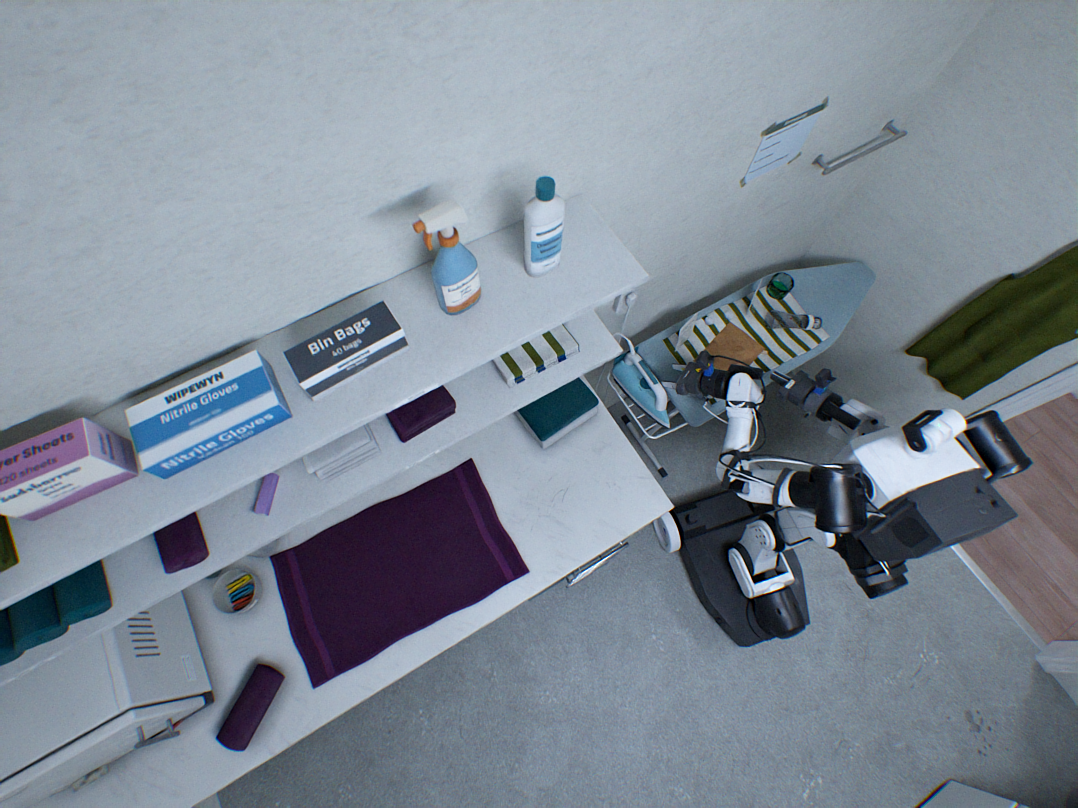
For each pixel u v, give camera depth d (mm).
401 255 1054
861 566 1475
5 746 1111
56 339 803
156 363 945
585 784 2135
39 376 840
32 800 1252
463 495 1694
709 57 1049
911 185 1875
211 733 1425
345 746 2175
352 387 990
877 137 1790
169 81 611
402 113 801
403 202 945
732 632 2251
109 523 883
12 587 840
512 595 1579
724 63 1086
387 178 885
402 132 828
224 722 1382
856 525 1209
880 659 2334
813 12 1101
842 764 2173
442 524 1656
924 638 2370
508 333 1041
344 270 1005
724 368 1914
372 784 2124
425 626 1536
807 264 2460
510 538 1641
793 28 1109
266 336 1031
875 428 1537
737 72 1131
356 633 1527
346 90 728
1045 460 2718
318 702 1458
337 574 1591
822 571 2482
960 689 2289
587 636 2358
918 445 1186
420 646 1520
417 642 1524
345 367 948
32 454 811
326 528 1650
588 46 878
